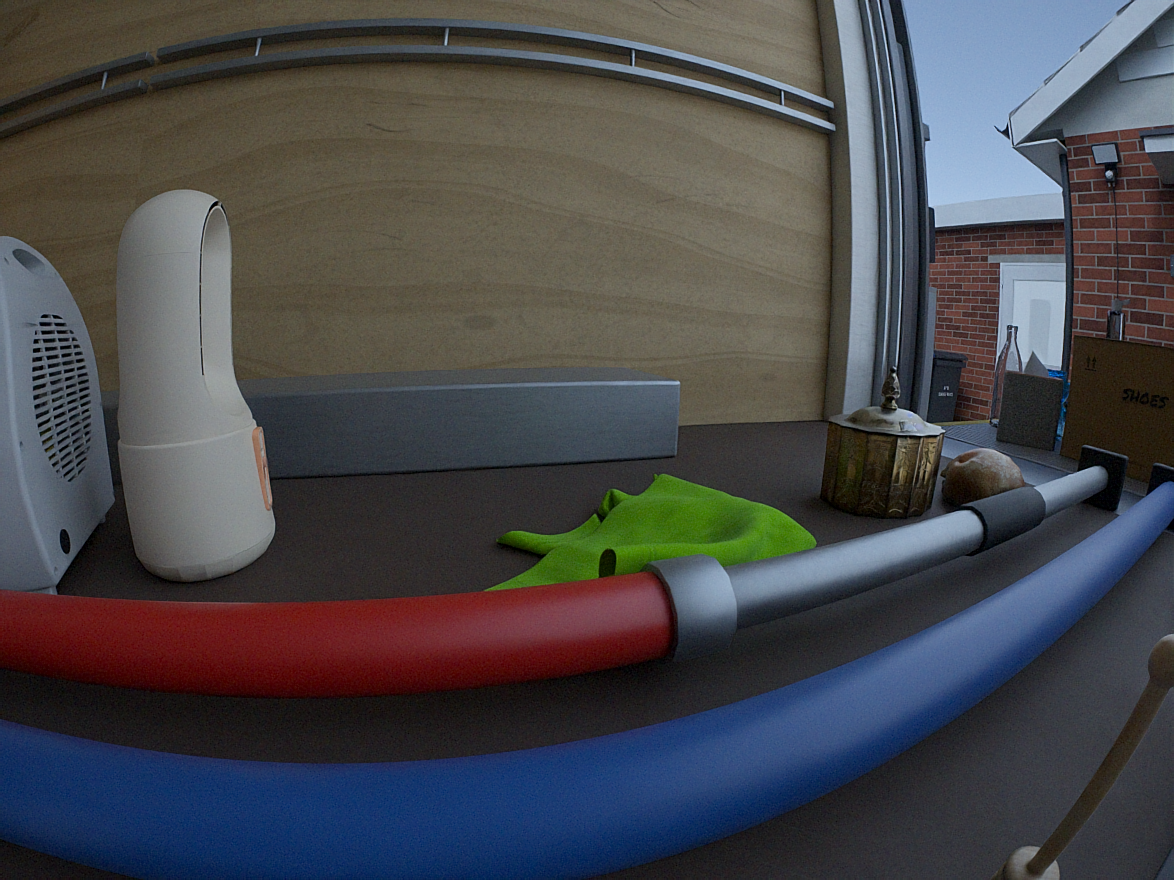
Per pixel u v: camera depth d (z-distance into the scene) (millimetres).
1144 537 231
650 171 743
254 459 305
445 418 542
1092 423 609
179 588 253
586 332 770
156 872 60
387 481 512
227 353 319
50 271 233
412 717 188
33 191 401
